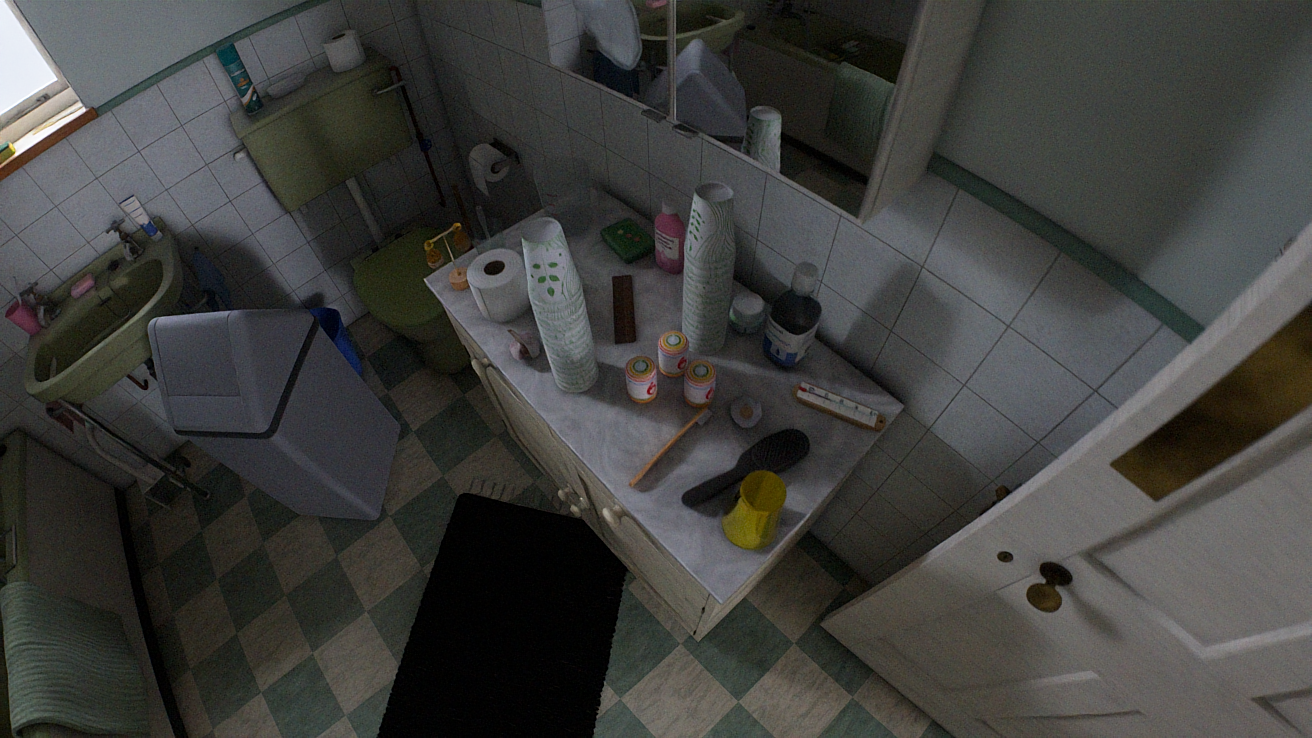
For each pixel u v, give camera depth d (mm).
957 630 863
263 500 1611
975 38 470
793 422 878
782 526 774
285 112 1230
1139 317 494
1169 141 373
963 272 670
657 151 1037
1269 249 339
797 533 1138
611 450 854
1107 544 491
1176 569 426
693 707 1275
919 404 889
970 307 692
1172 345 474
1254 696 383
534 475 1684
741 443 858
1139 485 410
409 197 1934
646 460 843
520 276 964
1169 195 400
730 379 930
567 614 1426
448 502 1627
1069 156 467
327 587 1447
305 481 1309
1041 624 645
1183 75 330
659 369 945
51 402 1044
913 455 980
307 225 1682
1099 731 680
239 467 1250
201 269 1324
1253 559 343
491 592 1459
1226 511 352
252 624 1357
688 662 1347
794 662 1336
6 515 969
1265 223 332
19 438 1128
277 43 1233
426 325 1551
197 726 1149
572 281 726
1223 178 347
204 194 1335
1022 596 647
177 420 1044
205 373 1014
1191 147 359
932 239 680
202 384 1021
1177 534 408
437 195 2023
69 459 1359
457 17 1303
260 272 1641
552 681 1314
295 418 1181
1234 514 346
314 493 1387
